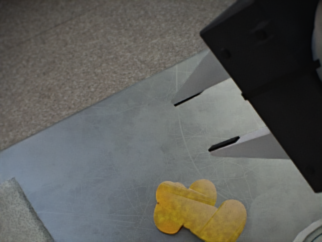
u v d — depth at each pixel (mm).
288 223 840
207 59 428
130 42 1874
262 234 836
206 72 438
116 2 1903
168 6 1904
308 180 399
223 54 375
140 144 860
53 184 845
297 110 368
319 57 327
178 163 855
